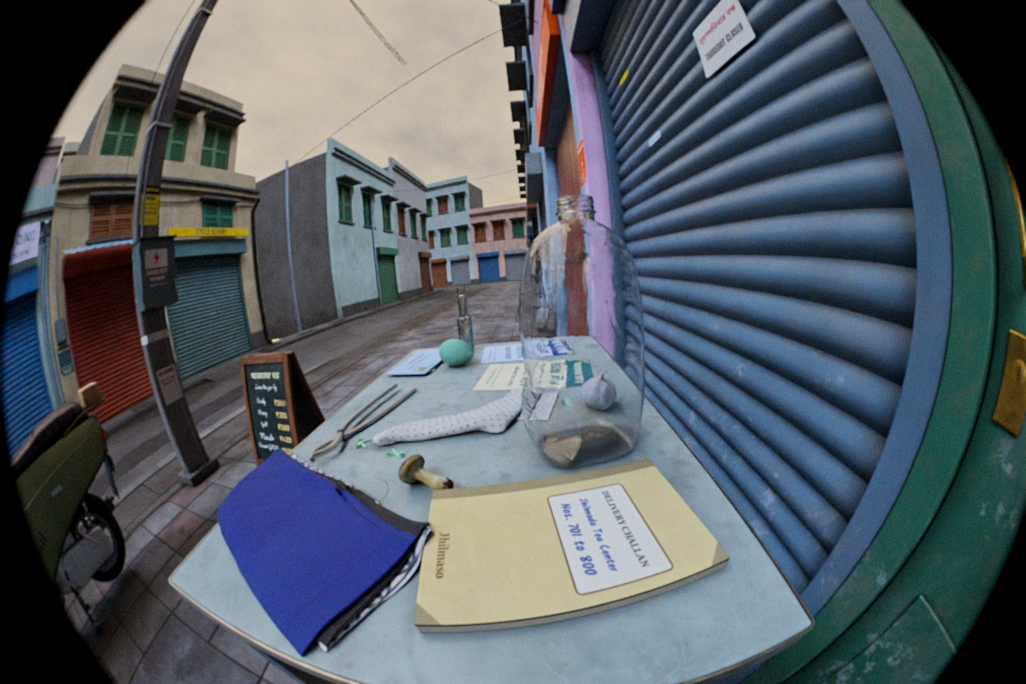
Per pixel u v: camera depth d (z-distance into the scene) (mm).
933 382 129
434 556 196
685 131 641
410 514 256
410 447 372
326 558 182
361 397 547
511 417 417
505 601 159
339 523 221
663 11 455
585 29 896
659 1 447
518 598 161
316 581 159
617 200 1305
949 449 94
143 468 1180
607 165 1280
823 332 345
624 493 249
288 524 210
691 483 263
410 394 541
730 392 649
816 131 249
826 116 219
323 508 237
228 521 198
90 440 373
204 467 1308
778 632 100
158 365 1045
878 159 163
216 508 1069
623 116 1029
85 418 412
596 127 1245
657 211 955
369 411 484
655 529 204
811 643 205
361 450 366
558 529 218
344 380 3169
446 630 143
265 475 278
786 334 449
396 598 168
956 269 80
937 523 92
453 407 484
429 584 171
